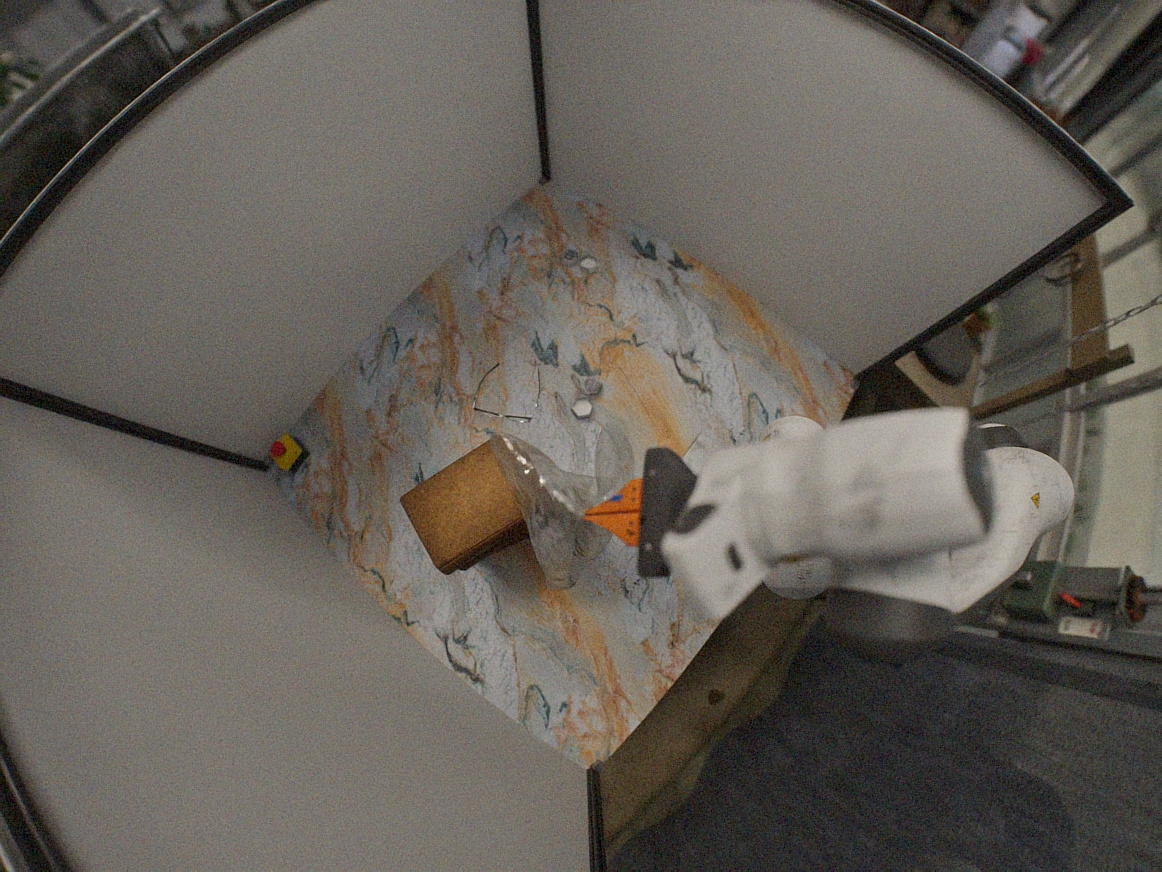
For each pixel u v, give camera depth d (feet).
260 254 1.739
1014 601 1.650
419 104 1.882
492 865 1.062
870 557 0.580
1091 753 0.694
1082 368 1.513
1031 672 1.207
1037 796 0.797
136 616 0.859
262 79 1.083
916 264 1.824
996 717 1.221
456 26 1.598
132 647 0.762
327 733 1.188
